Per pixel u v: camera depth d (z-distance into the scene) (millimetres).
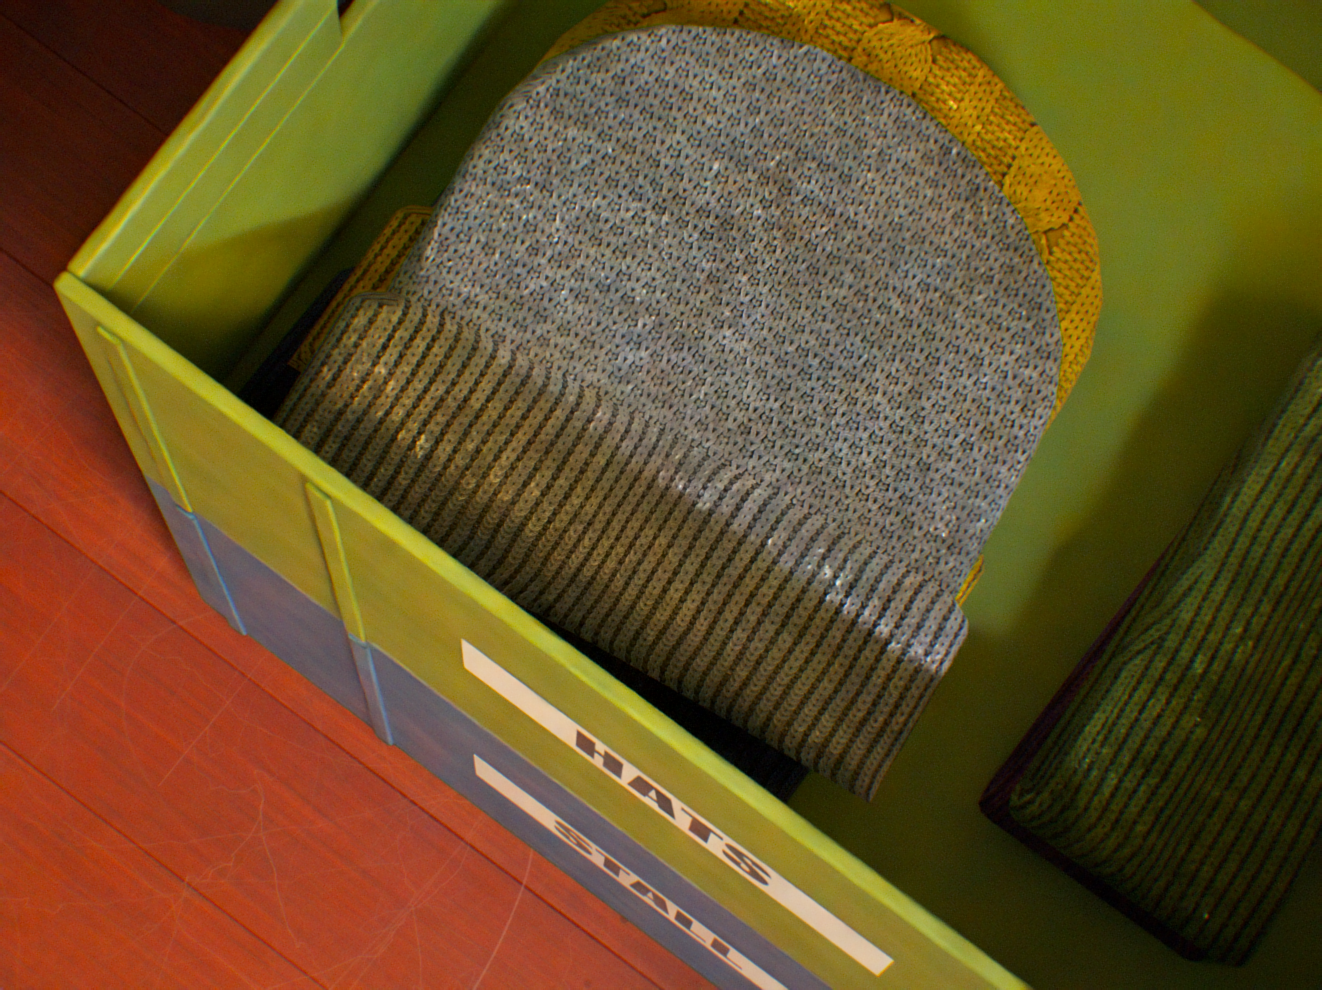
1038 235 1190
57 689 1445
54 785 1437
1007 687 1205
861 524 1156
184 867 1432
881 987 1108
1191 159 1242
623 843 1221
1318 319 1232
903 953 1018
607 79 1174
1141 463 1221
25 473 1461
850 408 1160
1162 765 1140
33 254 1479
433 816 1438
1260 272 1235
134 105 1493
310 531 1074
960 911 1190
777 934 1161
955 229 1167
